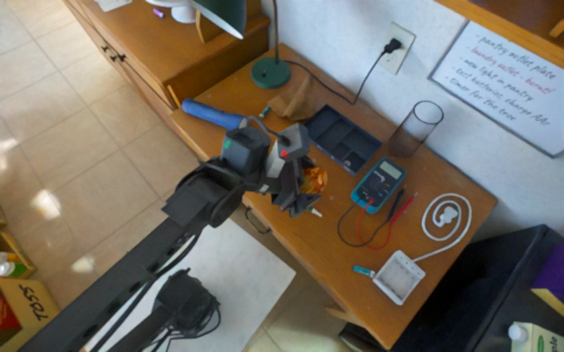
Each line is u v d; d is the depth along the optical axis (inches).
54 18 83.47
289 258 52.73
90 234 54.33
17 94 70.03
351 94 32.38
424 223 25.30
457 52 20.91
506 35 11.11
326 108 31.25
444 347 20.33
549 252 21.34
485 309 19.91
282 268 27.42
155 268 12.72
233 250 28.15
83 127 65.73
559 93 17.83
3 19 82.98
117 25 33.83
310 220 25.48
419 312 28.05
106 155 62.38
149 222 55.56
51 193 58.10
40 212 56.22
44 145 63.36
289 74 32.95
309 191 19.42
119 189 58.69
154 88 37.33
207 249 28.16
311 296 49.80
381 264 23.80
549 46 10.34
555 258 20.46
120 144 63.73
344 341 43.14
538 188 23.31
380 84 28.99
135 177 60.00
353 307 22.27
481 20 11.42
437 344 21.32
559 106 18.28
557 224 24.14
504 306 19.60
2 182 59.10
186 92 34.24
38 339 9.68
